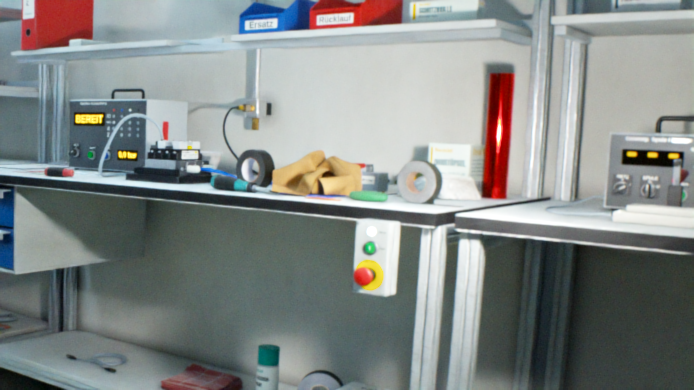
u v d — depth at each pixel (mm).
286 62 2706
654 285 1992
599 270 2083
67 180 2382
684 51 1908
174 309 3119
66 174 2467
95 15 3300
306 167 2054
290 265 2750
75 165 2914
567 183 2016
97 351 3144
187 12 2977
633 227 1436
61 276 3524
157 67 3094
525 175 2088
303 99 2671
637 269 2018
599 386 2098
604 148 2055
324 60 2608
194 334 3059
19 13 3281
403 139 2442
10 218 2622
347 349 2621
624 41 2002
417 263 2438
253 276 2858
